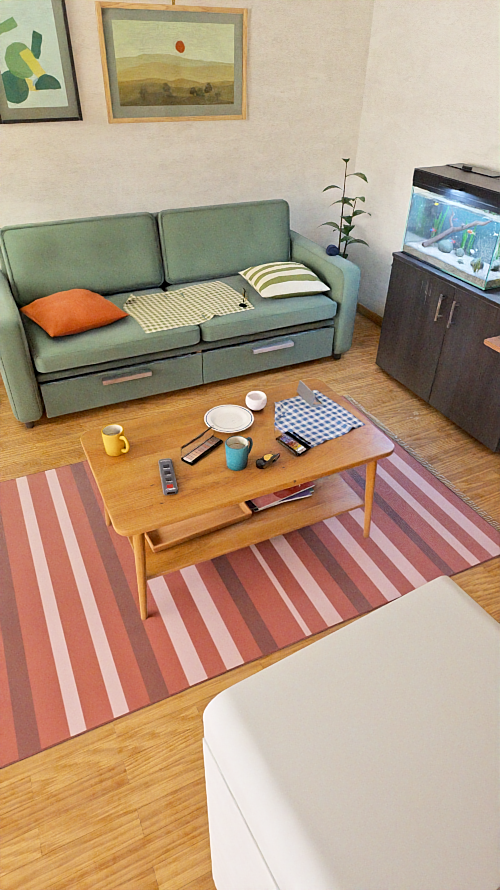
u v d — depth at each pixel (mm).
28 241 2901
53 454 2710
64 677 1773
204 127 3242
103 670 1795
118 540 2253
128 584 2075
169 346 2896
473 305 2626
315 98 3429
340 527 2336
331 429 2101
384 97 3387
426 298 2899
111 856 1397
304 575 2125
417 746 773
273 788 729
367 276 3974
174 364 3004
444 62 2930
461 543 2274
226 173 3443
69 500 2439
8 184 2972
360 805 713
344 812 706
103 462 1917
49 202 3105
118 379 2867
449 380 2895
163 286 3458
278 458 1953
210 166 3378
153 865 1383
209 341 3065
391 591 2071
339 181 3808
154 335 2847
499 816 705
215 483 1839
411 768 750
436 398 3019
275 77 3261
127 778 1543
